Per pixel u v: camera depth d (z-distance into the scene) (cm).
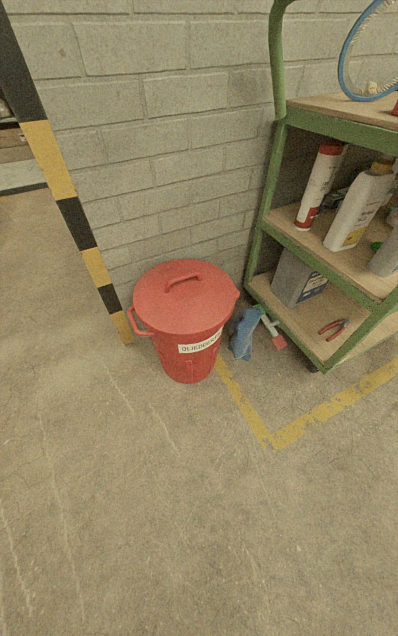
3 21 35.7
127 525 68.0
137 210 65.9
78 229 62.0
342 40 59.0
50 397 93.3
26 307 125.9
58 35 39.1
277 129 63.4
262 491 72.3
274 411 87.7
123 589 60.1
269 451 79.3
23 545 65.8
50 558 64.0
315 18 53.3
